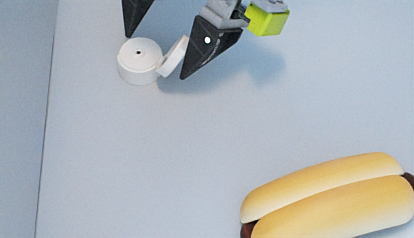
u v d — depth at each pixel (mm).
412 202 811
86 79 911
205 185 853
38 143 848
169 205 842
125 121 887
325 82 912
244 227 811
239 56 927
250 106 897
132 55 899
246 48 932
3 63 693
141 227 831
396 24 949
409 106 899
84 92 903
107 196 846
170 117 890
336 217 787
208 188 852
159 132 881
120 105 896
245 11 846
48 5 903
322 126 886
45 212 837
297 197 795
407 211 809
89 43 933
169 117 890
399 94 906
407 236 829
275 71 918
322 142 877
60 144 874
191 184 854
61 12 953
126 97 901
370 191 797
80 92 903
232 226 832
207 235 828
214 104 898
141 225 832
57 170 859
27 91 792
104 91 904
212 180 856
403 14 956
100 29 942
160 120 888
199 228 831
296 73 917
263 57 926
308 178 801
